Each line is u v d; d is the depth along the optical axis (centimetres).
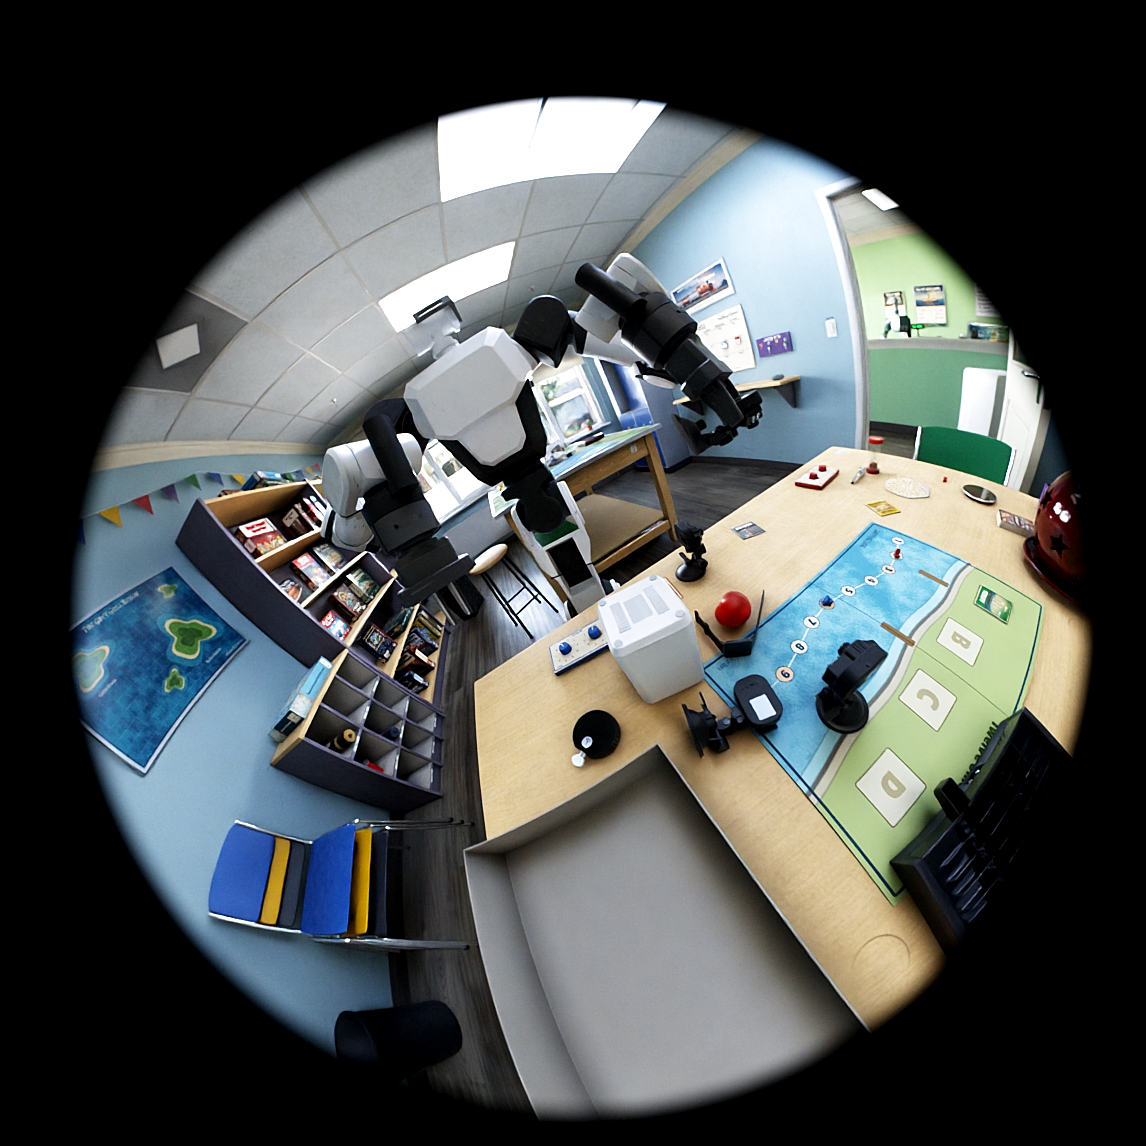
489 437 45.9
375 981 34.6
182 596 50.8
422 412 39.1
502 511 133.2
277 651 99.7
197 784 32.4
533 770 37.1
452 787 121.5
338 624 137.5
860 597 30.1
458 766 130.9
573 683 46.7
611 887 21.3
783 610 36.4
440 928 64.1
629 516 212.0
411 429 45.6
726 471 248.0
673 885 19.2
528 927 19.8
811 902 12.0
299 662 111.6
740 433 215.9
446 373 35.3
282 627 99.1
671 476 302.7
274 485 106.6
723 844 20.2
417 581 30.4
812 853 15.3
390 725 128.9
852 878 11.4
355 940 30.1
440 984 43.4
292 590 110.9
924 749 14.2
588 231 101.2
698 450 29.0
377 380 182.4
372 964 40.4
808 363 113.4
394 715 126.5
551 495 61.5
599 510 254.9
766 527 52.2
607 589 74.3
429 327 31.8
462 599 36.2
